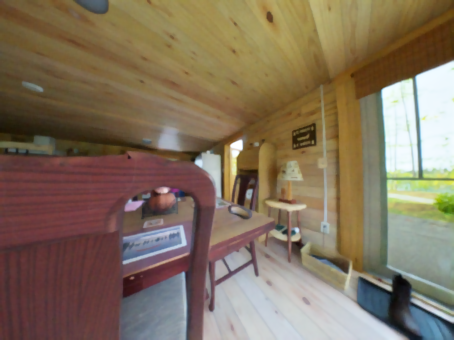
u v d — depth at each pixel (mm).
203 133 2726
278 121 1702
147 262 243
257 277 915
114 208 103
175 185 134
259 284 851
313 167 1283
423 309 620
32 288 89
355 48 831
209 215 172
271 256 1170
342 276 775
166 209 596
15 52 815
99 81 1133
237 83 1221
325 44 815
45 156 77
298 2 608
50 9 605
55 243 90
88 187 89
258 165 1450
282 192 1313
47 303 96
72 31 713
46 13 620
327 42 802
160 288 424
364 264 939
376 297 713
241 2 613
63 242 93
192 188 146
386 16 643
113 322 132
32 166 71
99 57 894
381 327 563
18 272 82
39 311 94
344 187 1026
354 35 749
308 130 1304
